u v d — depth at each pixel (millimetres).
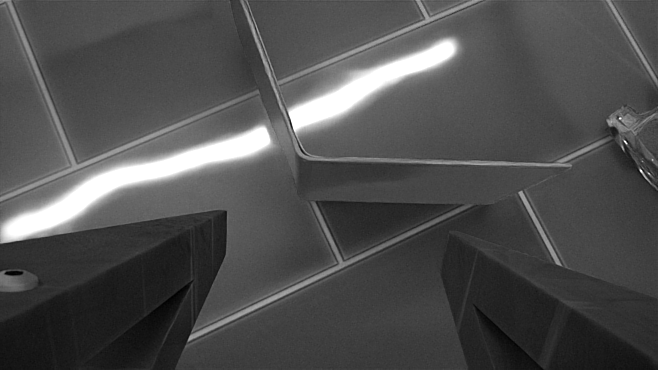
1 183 188
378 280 190
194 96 198
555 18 213
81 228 187
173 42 202
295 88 201
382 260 191
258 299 186
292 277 188
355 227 193
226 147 195
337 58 205
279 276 188
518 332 74
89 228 187
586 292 68
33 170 190
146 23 203
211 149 195
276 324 185
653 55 213
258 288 187
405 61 206
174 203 191
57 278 55
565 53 211
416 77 205
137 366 77
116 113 195
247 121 198
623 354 52
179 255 82
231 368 181
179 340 88
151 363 78
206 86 199
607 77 210
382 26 208
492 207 197
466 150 201
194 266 90
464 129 202
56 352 52
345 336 185
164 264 76
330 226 192
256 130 197
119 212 189
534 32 212
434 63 207
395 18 209
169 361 85
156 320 84
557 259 195
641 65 212
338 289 188
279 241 190
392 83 204
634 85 210
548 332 66
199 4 205
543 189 200
